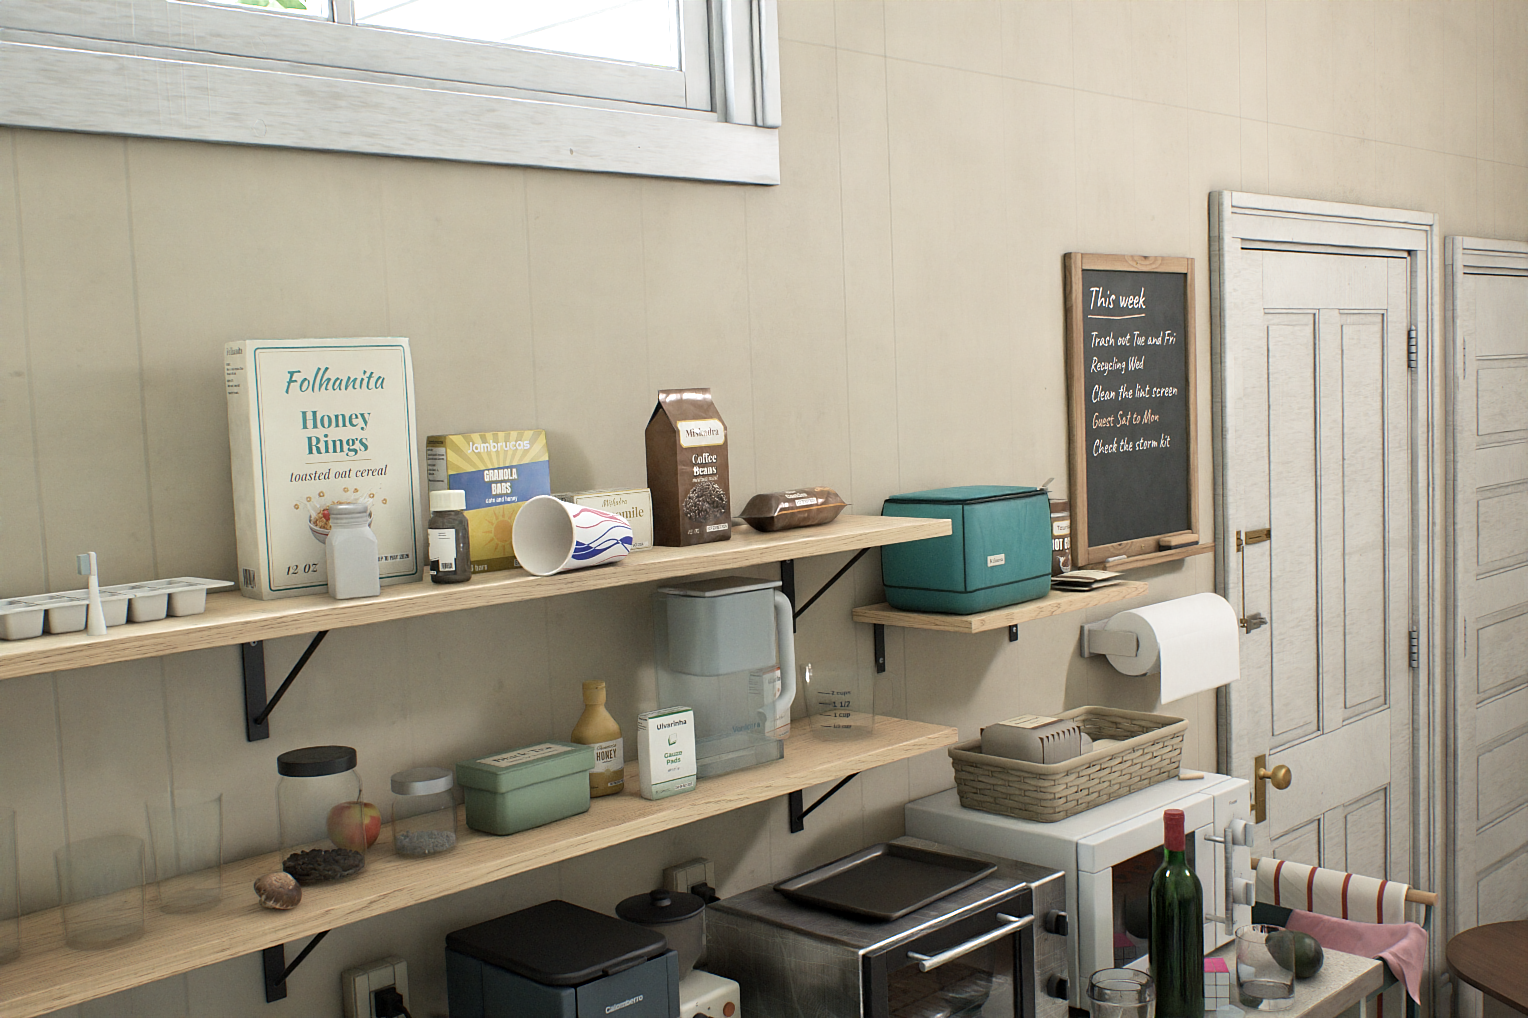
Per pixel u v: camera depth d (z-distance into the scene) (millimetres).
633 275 2171
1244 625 3304
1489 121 4199
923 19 2578
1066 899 2286
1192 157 3166
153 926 1578
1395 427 3856
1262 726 3442
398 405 1764
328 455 1714
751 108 2289
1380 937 2945
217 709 1772
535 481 1894
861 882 2184
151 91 1678
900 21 2539
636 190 2170
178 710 1741
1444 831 4143
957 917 2046
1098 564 2929
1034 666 2849
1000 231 2738
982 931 2081
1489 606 4304
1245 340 3336
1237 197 3227
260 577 1674
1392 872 3929
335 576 1660
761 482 2355
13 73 1579
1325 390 3596
